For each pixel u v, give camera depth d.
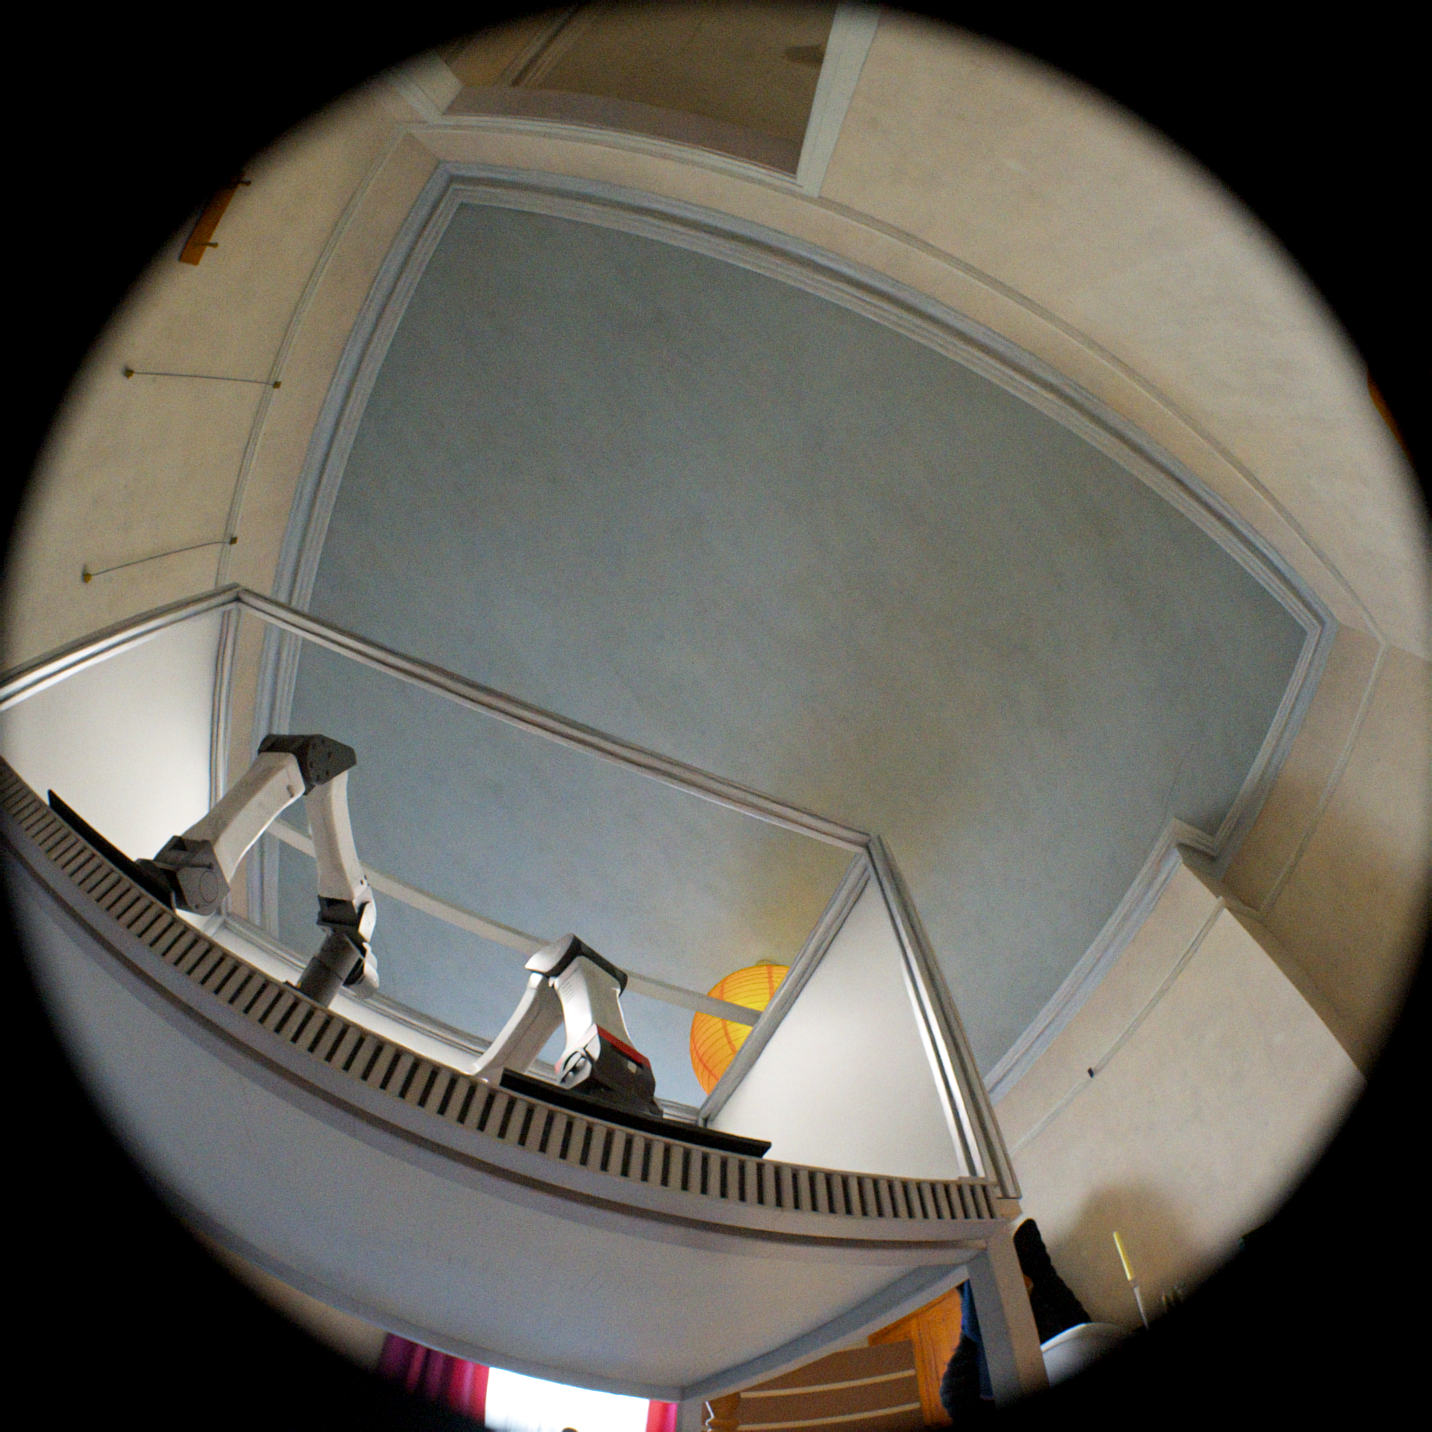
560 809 2.499
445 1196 0.389
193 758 0.931
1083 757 2.421
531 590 2.234
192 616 0.783
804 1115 0.887
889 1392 1.410
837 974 1.012
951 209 1.175
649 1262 0.413
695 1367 0.556
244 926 1.135
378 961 2.786
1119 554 2.157
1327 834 1.939
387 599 2.238
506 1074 0.397
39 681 0.452
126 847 0.747
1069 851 2.559
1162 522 2.106
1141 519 2.108
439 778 2.465
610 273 1.868
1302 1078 1.324
